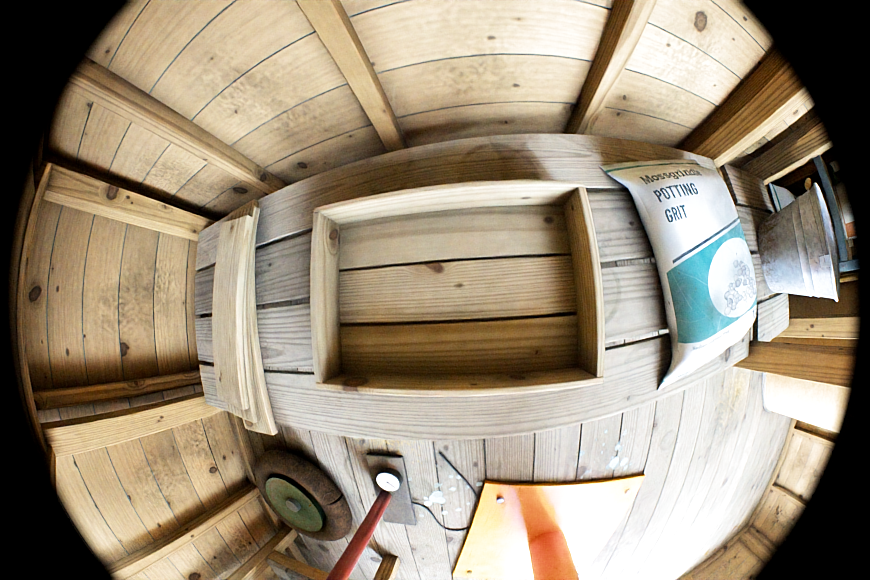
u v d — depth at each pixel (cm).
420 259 35.0
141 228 31.8
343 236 37.4
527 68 27.7
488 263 33.5
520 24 18.7
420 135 46.8
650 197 24.7
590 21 14.6
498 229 33.5
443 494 49.5
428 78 30.8
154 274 37.9
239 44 13.6
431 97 35.5
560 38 19.8
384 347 35.1
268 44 16.2
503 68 28.3
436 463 50.9
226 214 59.9
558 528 42.0
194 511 28.0
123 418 17.2
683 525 30.7
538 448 46.9
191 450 38.3
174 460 30.9
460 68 28.8
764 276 21.6
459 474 48.7
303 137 39.9
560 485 43.7
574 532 40.8
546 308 31.8
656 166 26.8
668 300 26.1
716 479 30.5
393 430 34.9
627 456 42.1
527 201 31.7
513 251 33.0
